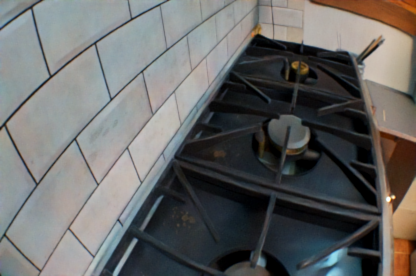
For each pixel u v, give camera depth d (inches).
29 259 8.86
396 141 45.63
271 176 19.46
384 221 12.08
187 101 25.97
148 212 16.43
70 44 10.82
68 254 12.19
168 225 17.15
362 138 17.28
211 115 24.92
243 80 25.78
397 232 42.27
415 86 36.28
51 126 10.54
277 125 21.61
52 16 9.02
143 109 18.88
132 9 15.22
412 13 28.36
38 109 9.47
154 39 18.44
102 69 13.98
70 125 11.96
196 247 15.61
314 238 14.60
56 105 10.70
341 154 19.88
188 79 25.43
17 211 8.31
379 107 36.49
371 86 42.19
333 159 16.46
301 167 24.33
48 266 10.35
